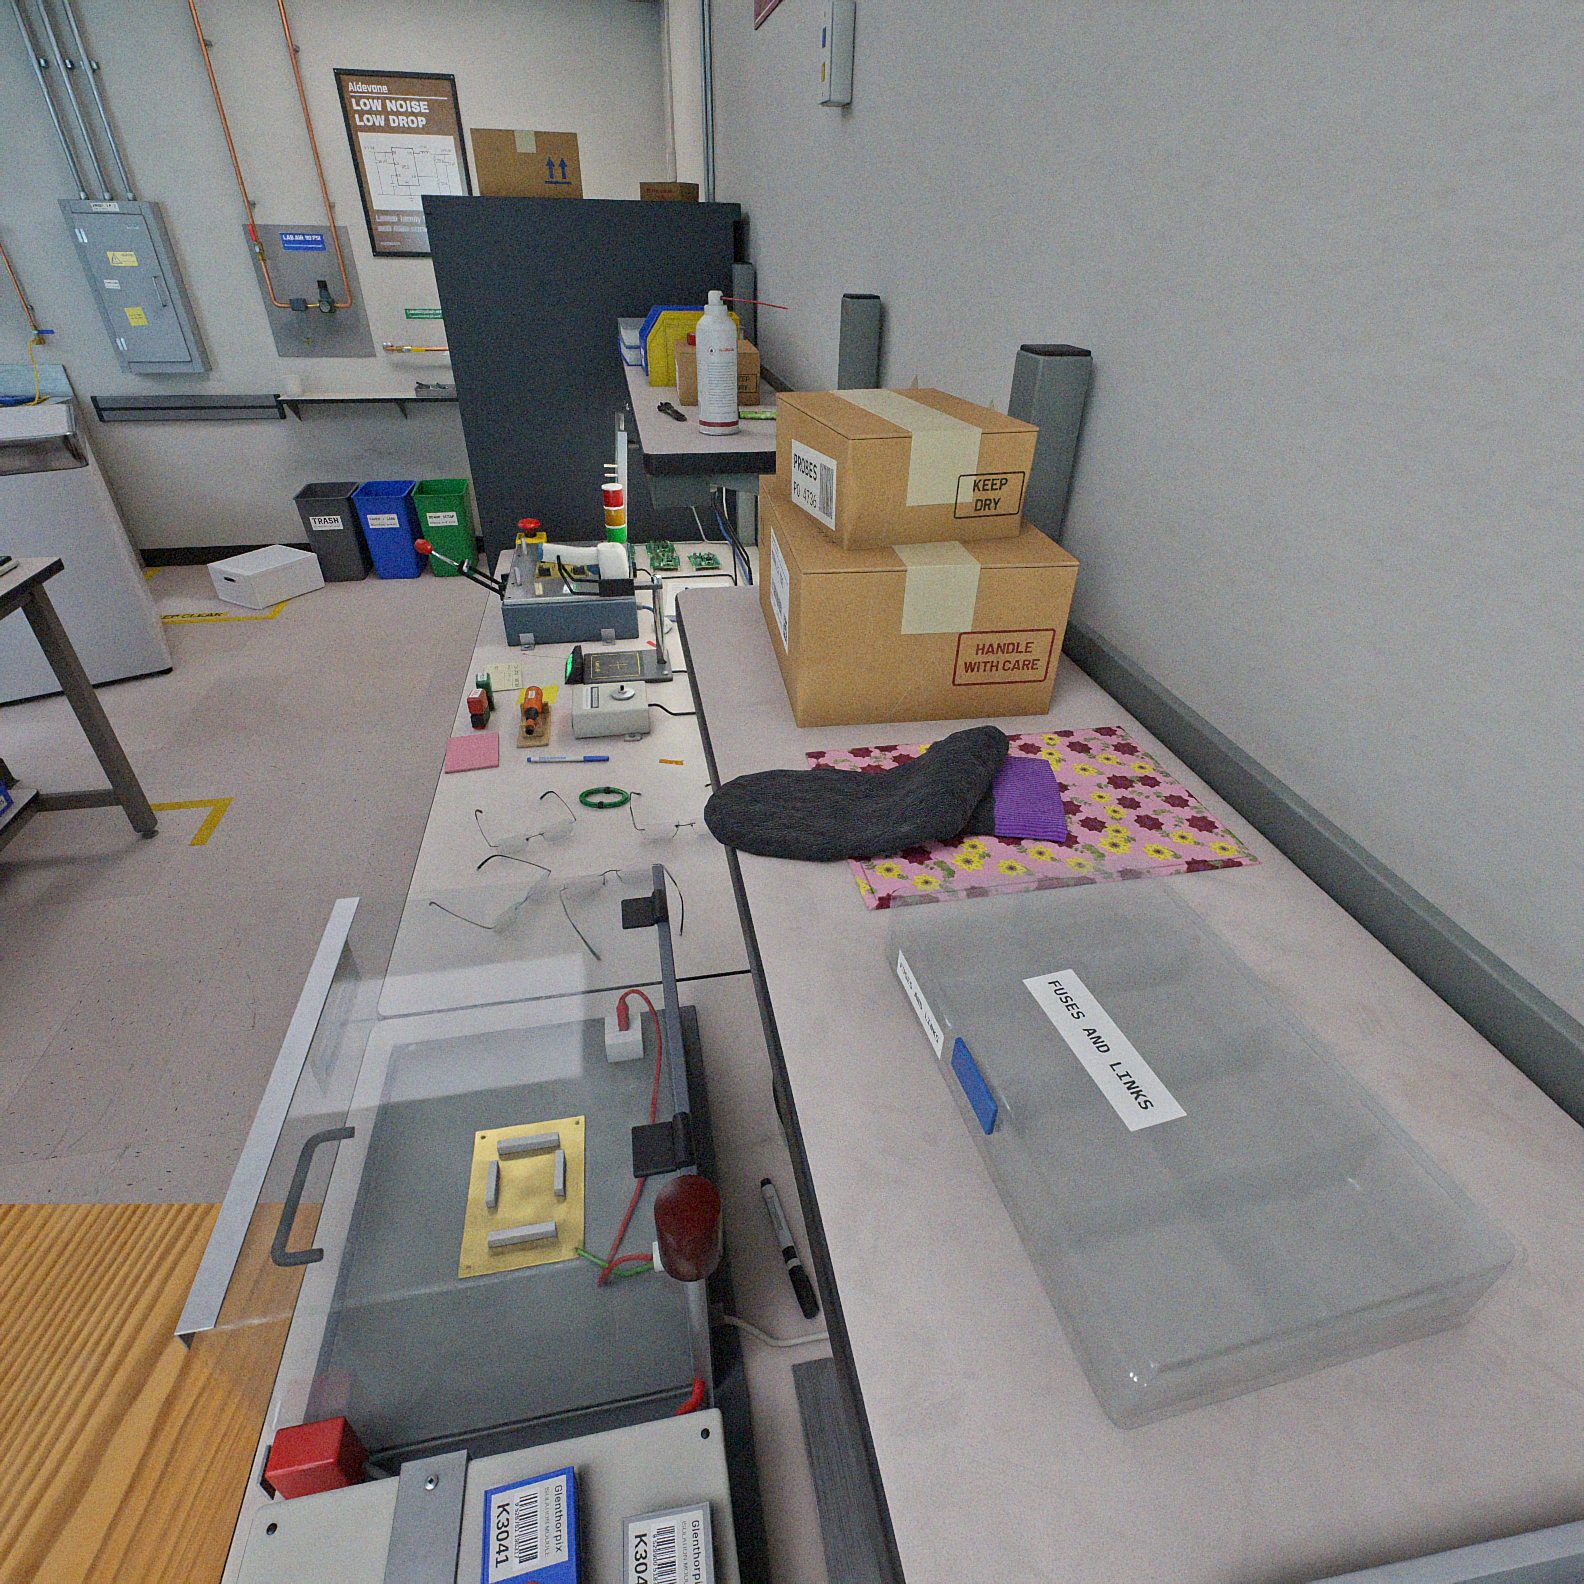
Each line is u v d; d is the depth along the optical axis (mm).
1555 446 375
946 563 533
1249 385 550
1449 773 439
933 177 1020
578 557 1676
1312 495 508
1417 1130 327
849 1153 315
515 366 2287
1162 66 604
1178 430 623
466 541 4772
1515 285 385
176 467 4667
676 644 1956
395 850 2756
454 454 4897
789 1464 666
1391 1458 239
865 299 1209
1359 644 485
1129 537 695
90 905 2510
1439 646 437
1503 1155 319
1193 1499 231
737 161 2320
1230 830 490
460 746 1549
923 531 562
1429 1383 255
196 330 4320
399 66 3960
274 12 3785
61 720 3414
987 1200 300
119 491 4678
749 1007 1053
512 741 1579
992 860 460
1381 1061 355
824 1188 303
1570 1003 390
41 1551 702
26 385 4326
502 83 4061
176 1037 2115
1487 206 394
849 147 1331
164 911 2495
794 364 1857
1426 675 446
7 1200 1759
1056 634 569
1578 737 377
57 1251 905
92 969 2299
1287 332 516
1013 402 746
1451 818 440
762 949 402
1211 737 530
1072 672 662
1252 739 577
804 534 579
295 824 2863
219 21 3768
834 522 560
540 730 1574
